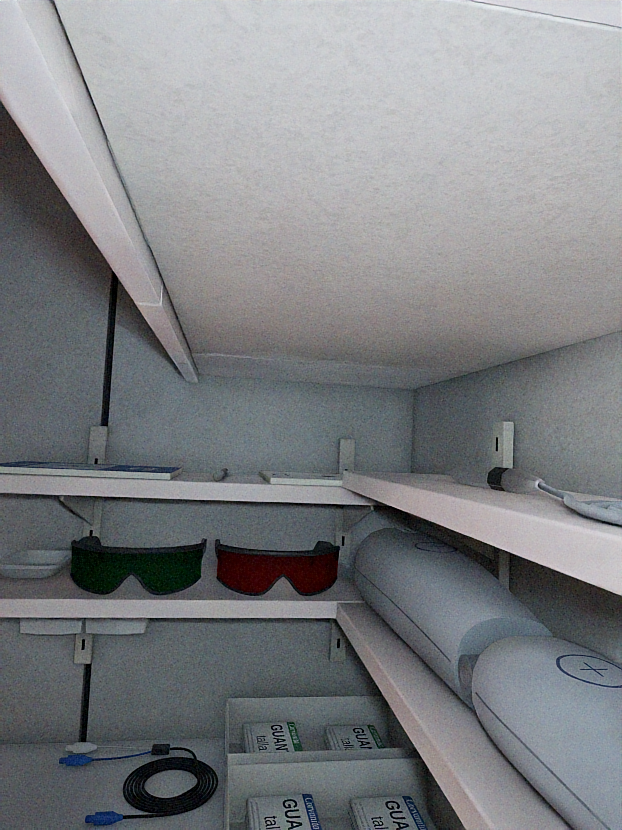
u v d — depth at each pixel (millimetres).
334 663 839
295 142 178
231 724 788
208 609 620
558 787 254
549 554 231
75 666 784
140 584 673
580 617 444
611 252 259
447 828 600
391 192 210
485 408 629
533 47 132
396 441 870
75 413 799
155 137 180
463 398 690
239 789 626
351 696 816
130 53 141
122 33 134
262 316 424
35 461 760
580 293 326
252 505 831
